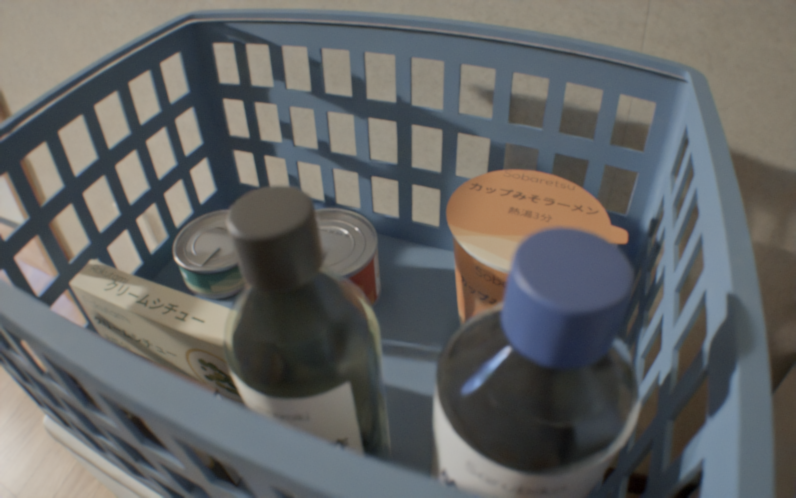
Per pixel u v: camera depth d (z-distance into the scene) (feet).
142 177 2.105
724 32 0.971
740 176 1.187
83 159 2.196
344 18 1.089
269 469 0.336
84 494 2.330
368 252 1.206
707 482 0.388
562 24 1.129
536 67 1.022
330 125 1.580
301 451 0.345
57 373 0.546
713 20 0.964
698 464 0.432
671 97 0.941
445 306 1.297
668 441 0.564
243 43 1.240
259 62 1.505
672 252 0.823
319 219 1.300
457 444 0.501
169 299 0.967
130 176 2.134
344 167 1.393
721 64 1.025
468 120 1.166
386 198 1.699
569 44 0.949
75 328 0.424
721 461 0.376
